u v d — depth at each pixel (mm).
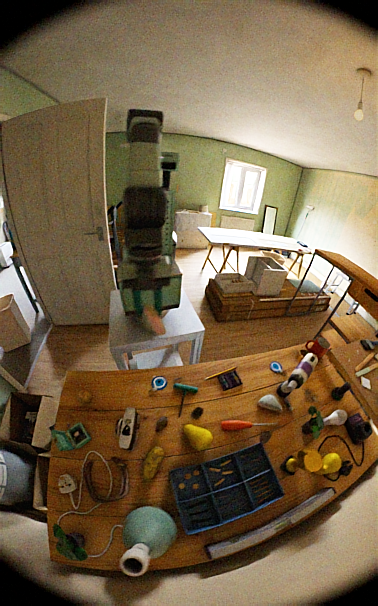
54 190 864
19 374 1047
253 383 619
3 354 1129
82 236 1142
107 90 875
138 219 252
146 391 550
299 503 270
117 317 768
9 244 2393
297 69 471
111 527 198
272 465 377
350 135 1040
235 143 2777
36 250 1073
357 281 1156
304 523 228
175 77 797
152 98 1167
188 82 877
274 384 620
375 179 1745
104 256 1295
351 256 2609
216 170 3142
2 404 657
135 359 1295
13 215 836
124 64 550
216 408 530
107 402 490
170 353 1273
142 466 354
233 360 701
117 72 633
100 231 1148
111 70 589
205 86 931
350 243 2585
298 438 443
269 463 366
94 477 297
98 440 385
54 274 1252
